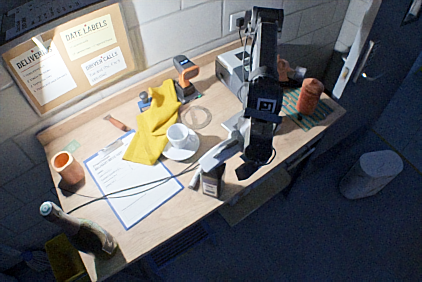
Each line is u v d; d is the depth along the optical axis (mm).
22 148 873
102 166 846
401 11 792
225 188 794
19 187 978
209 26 1047
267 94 485
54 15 477
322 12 1465
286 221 1595
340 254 1431
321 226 1557
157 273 1263
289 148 878
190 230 1366
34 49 661
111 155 873
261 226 1584
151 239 699
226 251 1495
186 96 1025
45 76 742
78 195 784
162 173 827
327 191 1709
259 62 532
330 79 2115
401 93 2322
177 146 849
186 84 994
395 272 1309
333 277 1347
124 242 692
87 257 661
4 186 919
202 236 1343
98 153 875
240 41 1196
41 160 971
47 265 1350
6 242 1136
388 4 711
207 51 1144
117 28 793
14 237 1154
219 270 1424
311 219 1592
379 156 1469
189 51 1081
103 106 978
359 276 1330
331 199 1670
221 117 972
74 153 887
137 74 1001
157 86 1085
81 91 870
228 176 820
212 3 969
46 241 1360
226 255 1479
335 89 1055
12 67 649
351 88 1053
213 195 758
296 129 928
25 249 1280
